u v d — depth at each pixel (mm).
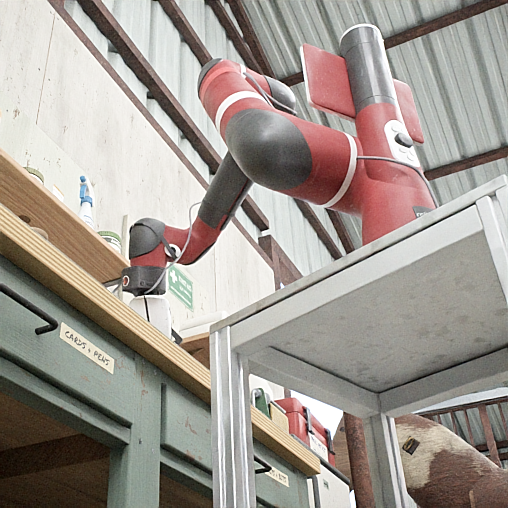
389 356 1109
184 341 2316
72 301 1020
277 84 1558
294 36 5231
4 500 1380
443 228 807
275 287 3855
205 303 2888
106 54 2904
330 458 2242
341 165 1179
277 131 1144
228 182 1631
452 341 1071
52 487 1316
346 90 1287
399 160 1133
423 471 2673
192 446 1212
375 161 1157
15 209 1733
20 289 913
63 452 1235
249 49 5127
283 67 5396
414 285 935
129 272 1574
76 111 2415
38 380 909
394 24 5085
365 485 2302
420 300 967
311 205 5492
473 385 1114
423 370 1155
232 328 1007
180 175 3093
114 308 1069
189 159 3411
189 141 3482
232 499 875
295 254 4693
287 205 4831
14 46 2179
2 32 2140
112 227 2409
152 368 1181
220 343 1021
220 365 1001
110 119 2632
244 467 914
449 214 808
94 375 1008
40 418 1035
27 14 2305
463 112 5439
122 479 1030
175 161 3088
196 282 2867
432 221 820
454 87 5325
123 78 2999
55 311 968
